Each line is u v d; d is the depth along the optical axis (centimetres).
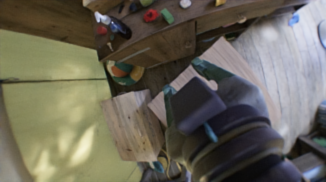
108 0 38.8
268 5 31.8
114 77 120.0
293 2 47.8
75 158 64.2
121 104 89.7
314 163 43.7
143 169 133.7
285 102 81.4
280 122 84.1
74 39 78.9
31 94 48.6
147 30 40.5
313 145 55.7
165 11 34.5
